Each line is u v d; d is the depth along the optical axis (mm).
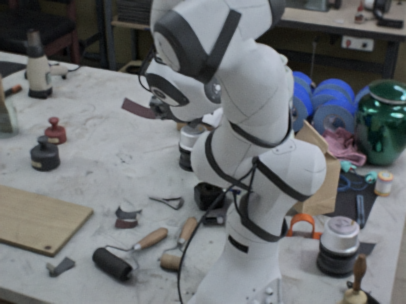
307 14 3221
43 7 4401
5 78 2319
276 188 1126
